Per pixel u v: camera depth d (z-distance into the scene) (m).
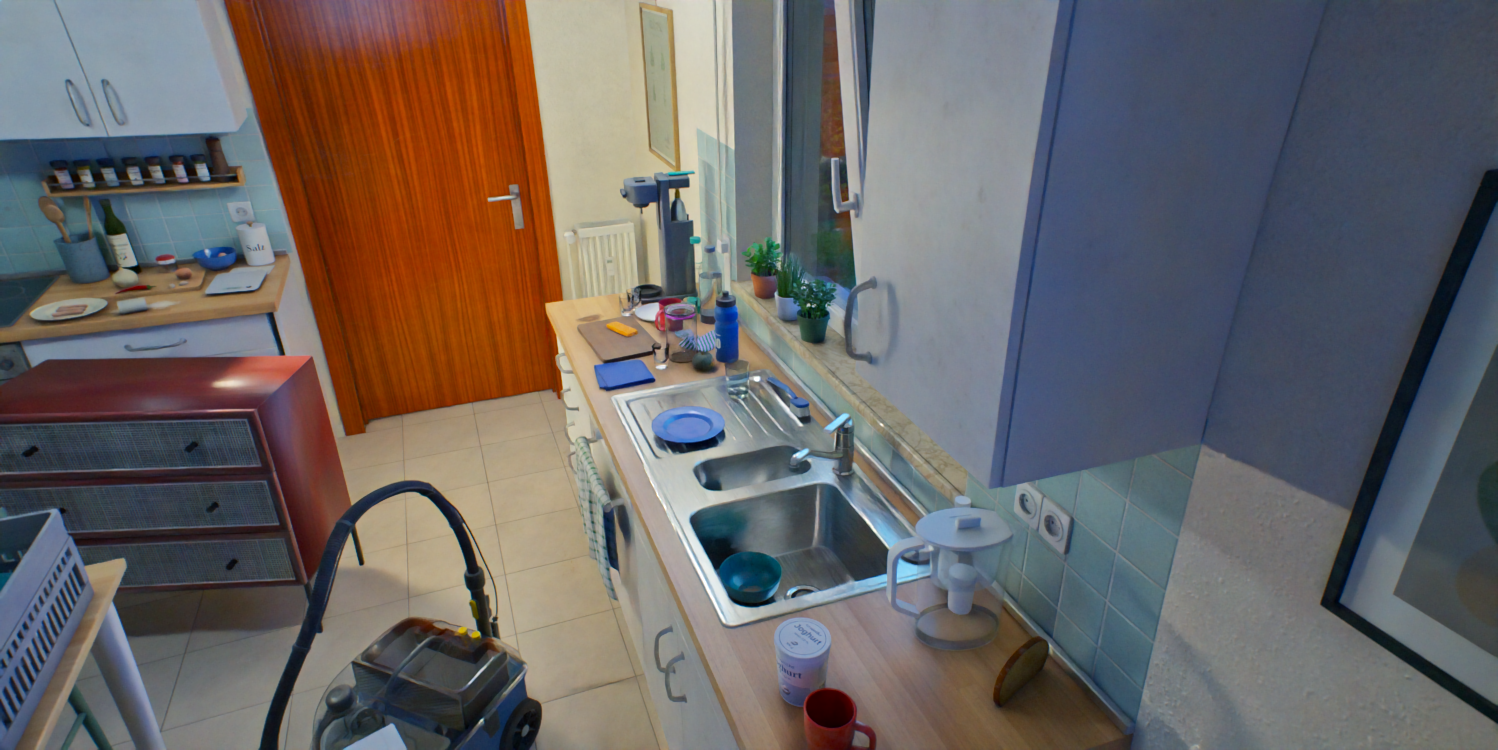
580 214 4.142
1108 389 1.129
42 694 1.832
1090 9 0.891
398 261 4.061
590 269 4.145
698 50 2.989
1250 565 1.198
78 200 3.491
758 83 2.754
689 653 1.898
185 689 2.833
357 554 3.312
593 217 4.170
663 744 2.572
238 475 2.712
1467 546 0.940
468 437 4.170
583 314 3.139
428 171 3.943
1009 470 1.131
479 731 2.352
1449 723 1.008
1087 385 1.113
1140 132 0.975
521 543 3.428
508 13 3.682
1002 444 1.110
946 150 1.096
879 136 1.247
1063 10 0.883
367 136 3.806
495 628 2.637
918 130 1.149
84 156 3.439
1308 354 1.067
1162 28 0.928
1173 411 1.186
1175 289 1.093
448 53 3.777
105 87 3.067
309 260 3.824
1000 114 0.986
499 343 4.388
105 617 2.169
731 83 2.740
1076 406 1.123
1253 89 1.002
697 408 2.459
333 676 2.849
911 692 1.551
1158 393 1.162
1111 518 1.430
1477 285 0.888
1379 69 0.949
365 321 4.126
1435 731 1.024
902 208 1.219
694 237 3.043
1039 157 0.946
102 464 2.694
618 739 2.591
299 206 3.724
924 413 1.257
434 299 4.189
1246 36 0.968
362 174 3.861
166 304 3.274
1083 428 1.144
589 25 3.815
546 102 3.884
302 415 2.889
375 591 3.203
